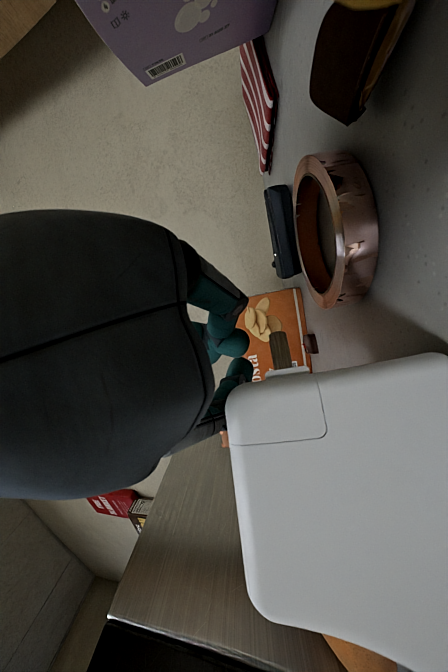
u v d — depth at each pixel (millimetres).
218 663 145
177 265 54
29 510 1121
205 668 144
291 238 226
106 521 938
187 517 283
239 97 345
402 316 81
